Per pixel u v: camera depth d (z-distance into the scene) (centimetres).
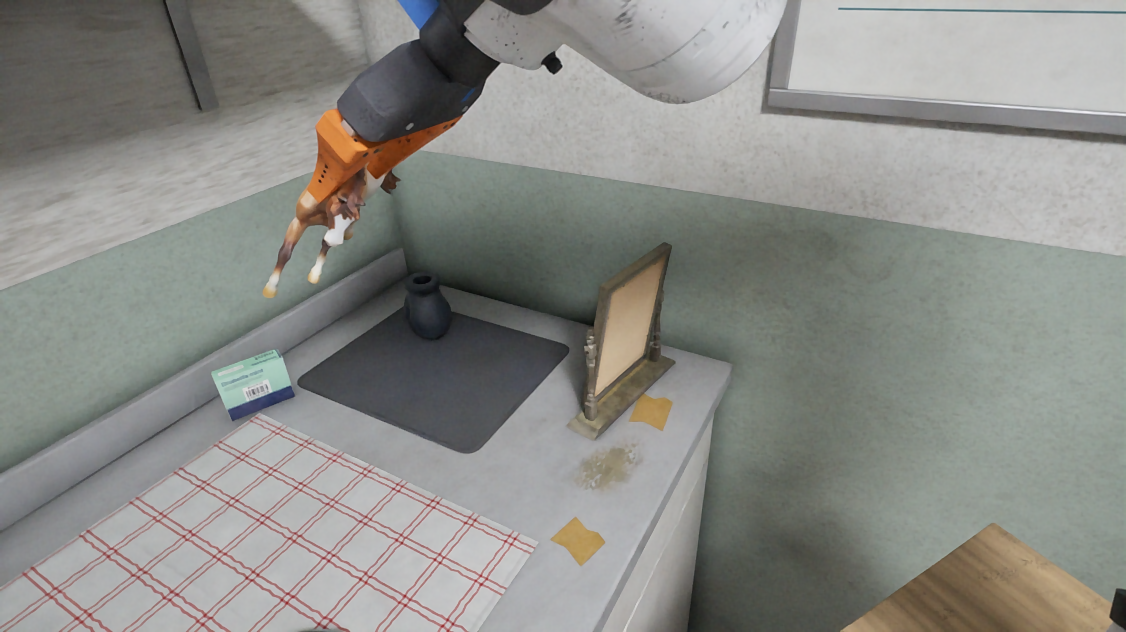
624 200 92.4
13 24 63.5
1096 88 59.6
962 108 65.4
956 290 75.5
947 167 69.8
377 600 61.4
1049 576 60.5
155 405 82.6
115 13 71.0
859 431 91.6
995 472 84.3
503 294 114.9
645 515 69.4
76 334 75.0
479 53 36.7
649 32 24.7
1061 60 59.9
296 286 102.0
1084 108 60.8
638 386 87.2
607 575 63.1
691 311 96.1
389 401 87.9
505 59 35.3
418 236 118.7
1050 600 58.4
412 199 114.7
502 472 75.7
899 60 66.3
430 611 60.2
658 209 90.3
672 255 92.9
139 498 74.0
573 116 90.0
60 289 72.5
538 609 60.1
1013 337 74.9
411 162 110.3
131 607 61.7
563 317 110.1
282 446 80.8
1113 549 81.4
